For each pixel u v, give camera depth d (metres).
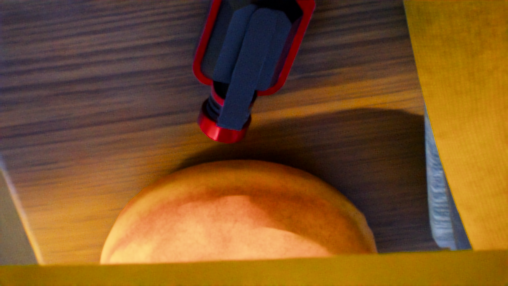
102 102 0.380
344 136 0.393
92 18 0.357
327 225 0.380
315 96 0.381
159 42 0.365
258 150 0.396
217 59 0.349
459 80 0.301
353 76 0.377
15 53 0.365
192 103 0.381
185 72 0.373
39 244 0.423
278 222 0.372
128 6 0.355
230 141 0.363
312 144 0.395
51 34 0.361
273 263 0.082
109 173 0.401
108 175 0.401
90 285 0.078
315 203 0.379
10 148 0.391
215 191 0.374
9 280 0.079
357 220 0.391
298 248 0.377
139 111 0.383
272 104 0.383
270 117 0.387
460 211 0.338
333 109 0.385
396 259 0.082
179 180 0.381
